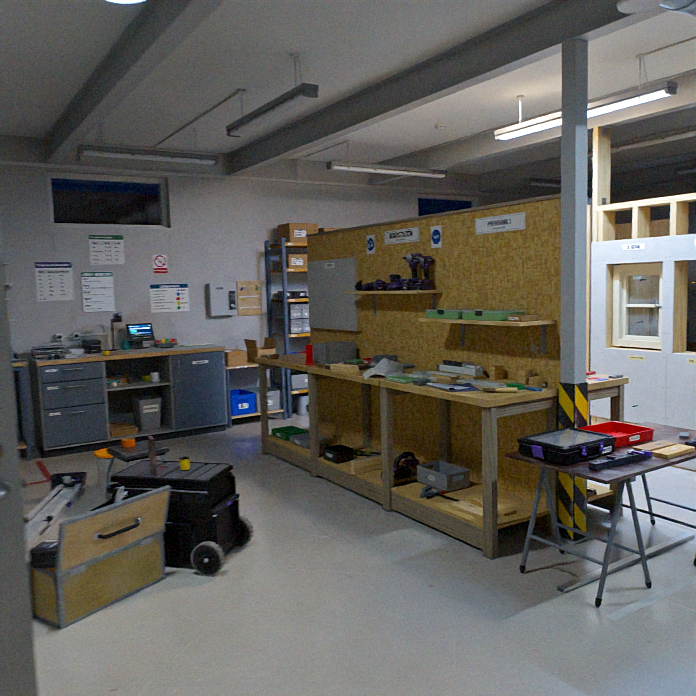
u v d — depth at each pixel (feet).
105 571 10.386
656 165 29.884
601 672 8.320
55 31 12.472
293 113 18.942
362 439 18.370
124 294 22.715
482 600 10.280
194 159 20.398
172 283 23.562
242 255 24.936
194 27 10.471
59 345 20.987
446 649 8.944
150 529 11.006
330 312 18.915
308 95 13.613
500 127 21.297
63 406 19.942
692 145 22.532
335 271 18.511
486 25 12.815
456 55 14.146
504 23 12.718
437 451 15.651
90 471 18.324
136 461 19.245
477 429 14.434
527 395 11.918
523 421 13.287
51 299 21.479
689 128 18.612
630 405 17.952
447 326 14.999
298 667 8.628
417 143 23.567
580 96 11.589
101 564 10.321
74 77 15.180
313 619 9.853
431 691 8.039
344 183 27.017
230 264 24.704
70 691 8.258
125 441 15.508
